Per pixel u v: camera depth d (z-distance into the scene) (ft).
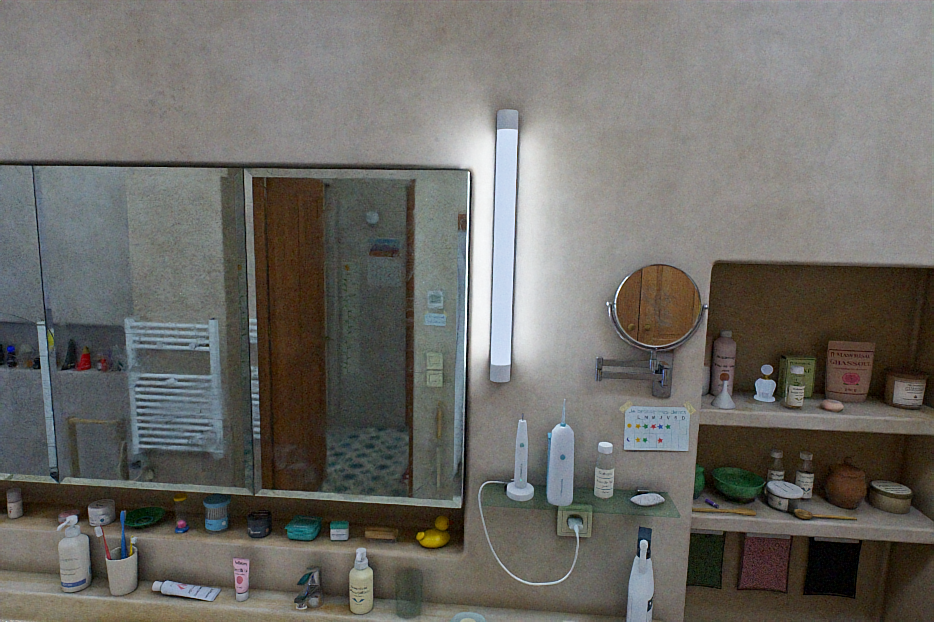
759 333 5.668
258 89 4.404
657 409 4.471
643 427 4.500
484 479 4.680
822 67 4.034
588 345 4.452
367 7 4.249
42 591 4.920
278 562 4.951
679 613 4.692
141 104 4.501
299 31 4.317
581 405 4.523
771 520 5.190
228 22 4.354
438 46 4.243
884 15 3.954
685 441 4.485
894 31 3.962
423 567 4.837
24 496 5.607
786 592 6.011
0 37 4.526
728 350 5.412
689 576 6.041
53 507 5.484
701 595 6.098
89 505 5.199
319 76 4.350
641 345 4.416
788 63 4.050
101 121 4.548
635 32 4.110
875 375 5.626
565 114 4.230
